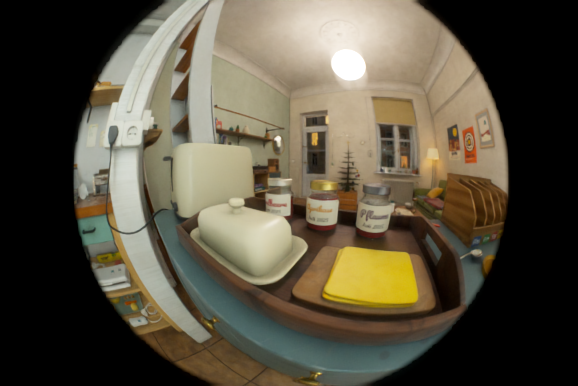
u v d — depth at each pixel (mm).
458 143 1132
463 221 110
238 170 387
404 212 1151
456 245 101
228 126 2358
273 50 2004
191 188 267
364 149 3272
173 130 677
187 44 482
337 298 89
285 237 170
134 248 195
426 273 81
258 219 169
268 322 77
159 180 1335
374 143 3120
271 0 681
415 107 2336
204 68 475
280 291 116
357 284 100
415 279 82
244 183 411
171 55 926
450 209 174
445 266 59
